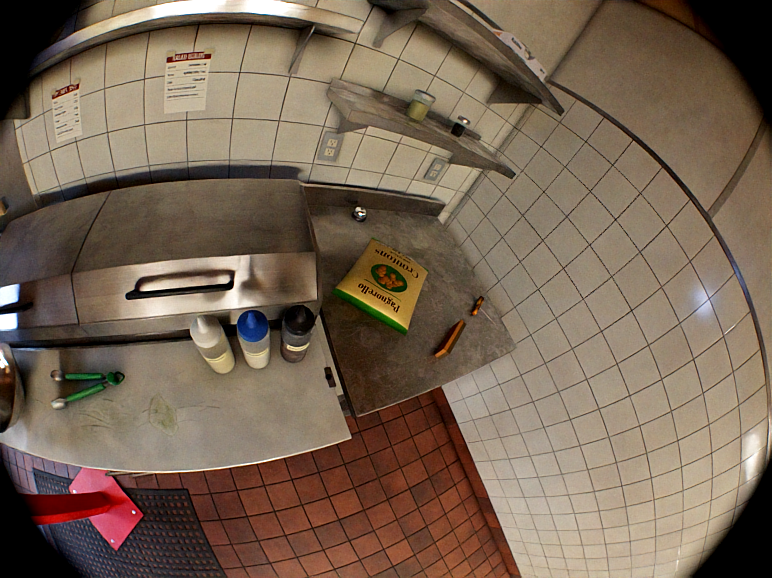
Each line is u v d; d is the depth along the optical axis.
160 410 0.316
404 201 1.048
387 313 0.669
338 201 0.918
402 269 0.768
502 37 0.391
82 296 0.226
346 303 0.692
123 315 0.295
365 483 1.102
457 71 0.614
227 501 0.740
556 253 0.851
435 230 1.133
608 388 0.642
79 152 0.242
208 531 0.570
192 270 0.375
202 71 0.348
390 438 1.326
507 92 0.658
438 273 0.944
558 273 0.853
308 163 0.792
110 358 0.297
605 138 0.552
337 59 0.493
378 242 0.822
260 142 0.641
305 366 0.527
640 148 0.438
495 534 1.009
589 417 0.697
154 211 0.378
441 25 0.365
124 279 0.290
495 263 1.134
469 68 0.607
